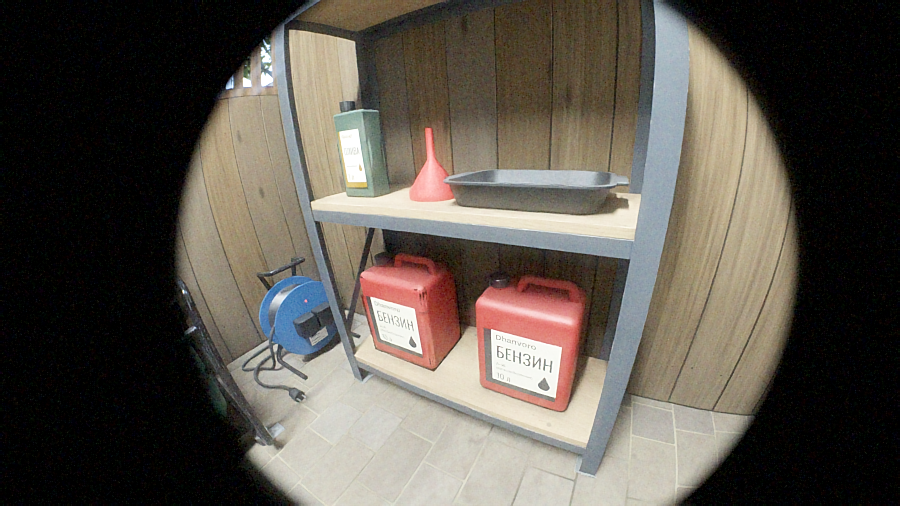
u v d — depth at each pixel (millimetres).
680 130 298
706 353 665
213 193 837
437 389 727
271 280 1093
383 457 656
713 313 623
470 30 614
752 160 477
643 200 346
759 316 572
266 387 846
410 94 746
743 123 459
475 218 471
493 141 701
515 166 703
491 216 457
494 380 679
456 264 909
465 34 623
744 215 522
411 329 742
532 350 589
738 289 578
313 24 575
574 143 622
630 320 415
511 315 583
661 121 304
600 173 577
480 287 903
